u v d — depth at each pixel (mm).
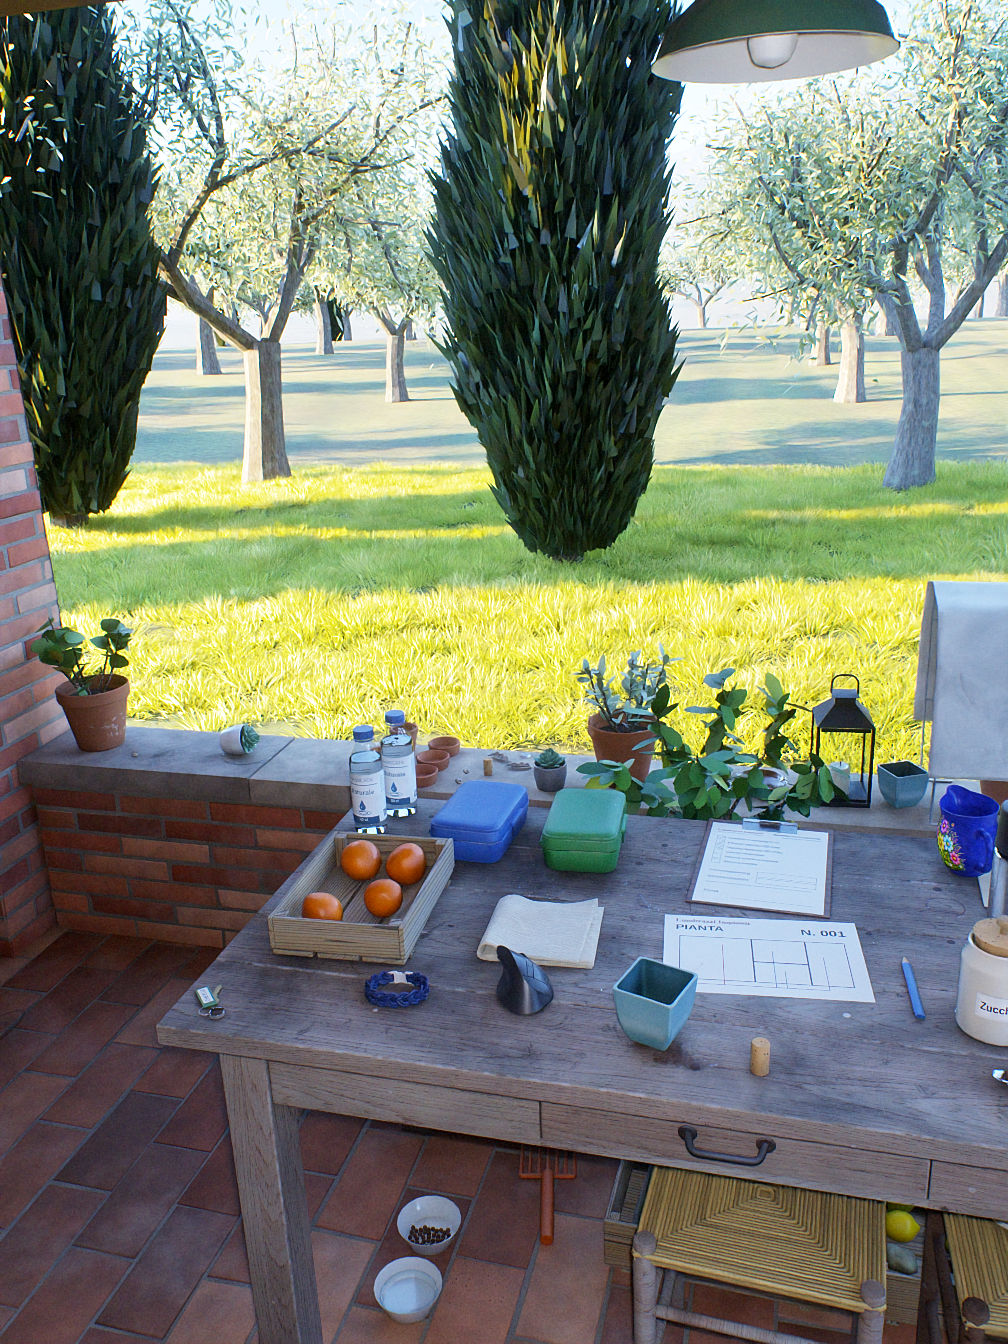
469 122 6220
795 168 7921
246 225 12215
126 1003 2916
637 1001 1445
